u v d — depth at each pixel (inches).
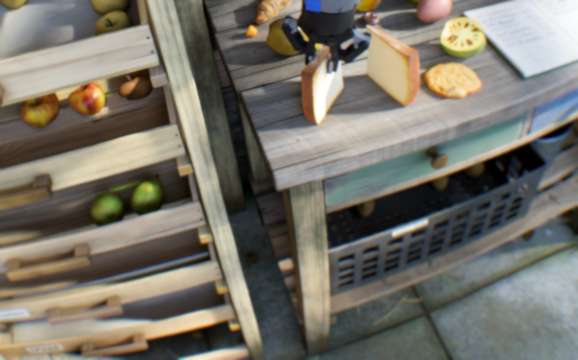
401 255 44.66
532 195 45.73
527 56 33.48
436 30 38.51
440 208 51.43
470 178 53.76
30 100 34.82
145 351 51.45
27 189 29.86
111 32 25.86
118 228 33.25
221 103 55.42
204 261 40.38
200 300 44.64
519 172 48.76
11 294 39.73
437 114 31.36
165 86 32.80
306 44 30.87
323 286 40.07
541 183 50.69
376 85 34.51
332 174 30.33
